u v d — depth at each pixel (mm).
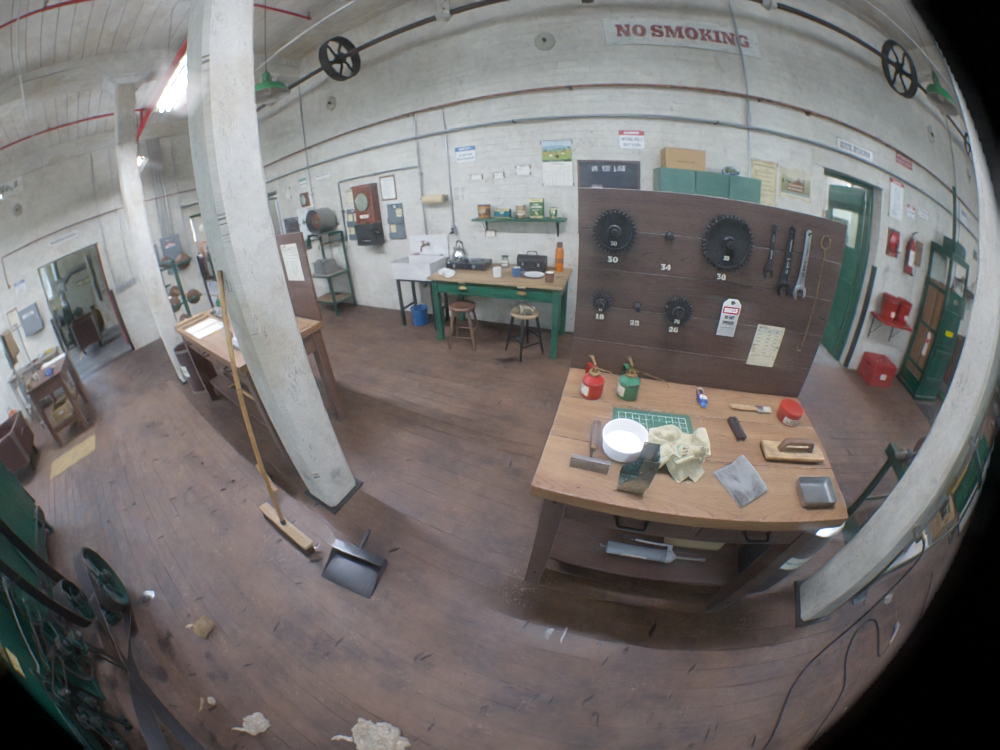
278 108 4138
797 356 730
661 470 717
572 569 1142
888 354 1153
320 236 4330
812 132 1242
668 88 1917
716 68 1571
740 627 524
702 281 878
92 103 1797
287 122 4165
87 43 836
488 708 581
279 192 4881
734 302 808
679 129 2039
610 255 1022
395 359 3229
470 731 485
